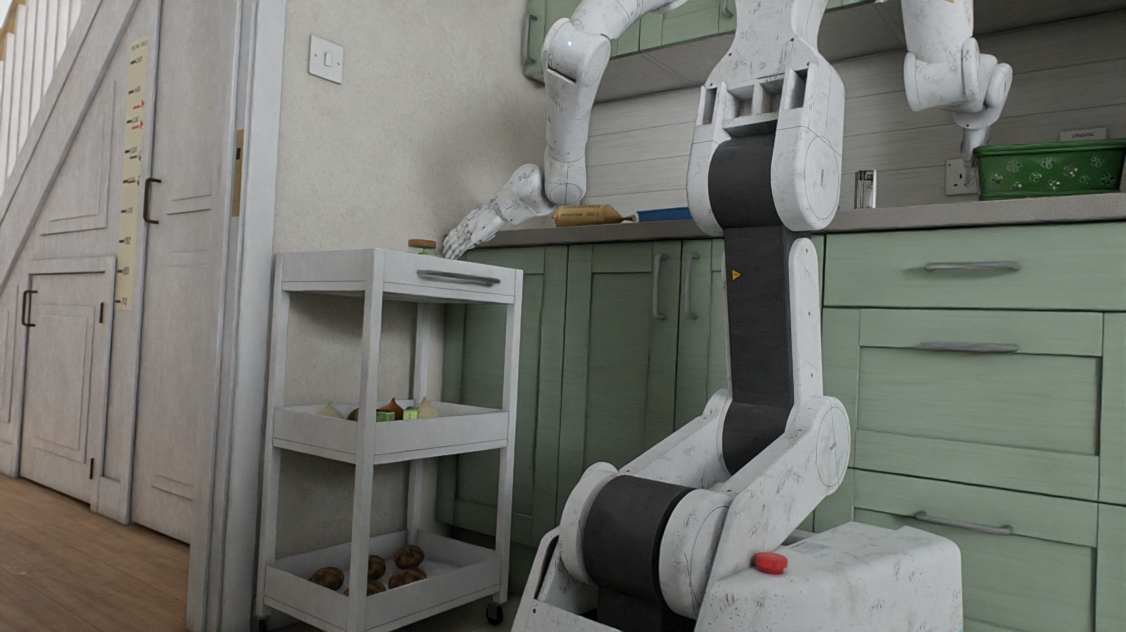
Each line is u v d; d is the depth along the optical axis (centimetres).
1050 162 134.9
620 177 240.1
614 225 167.9
